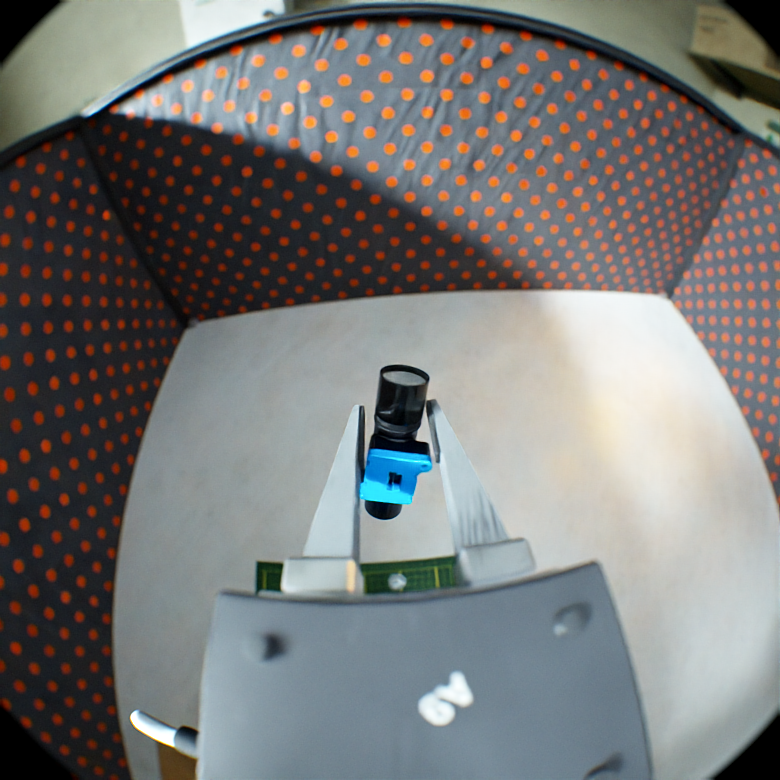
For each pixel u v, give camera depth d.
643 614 0.278
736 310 0.437
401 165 0.447
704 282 0.531
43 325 0.261
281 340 0.633
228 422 0.519
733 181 0.321
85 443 0.344
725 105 0.379
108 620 0.271
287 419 0.519
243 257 0.567
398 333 0.626
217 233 0.508
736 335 0.449
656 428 0.460
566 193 0.480
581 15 0.374
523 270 0.649
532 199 0.499
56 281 0.278
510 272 0.654
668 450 0.430
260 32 0.211
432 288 0.687
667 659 0.217
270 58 0.260
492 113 0.363
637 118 0.312
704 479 0.382
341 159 0.429
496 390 0.534
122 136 0.283
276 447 0.488
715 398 0.481
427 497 0.431
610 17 0.337
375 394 0.541
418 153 0.429
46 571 0.193
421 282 0.671
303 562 0.077
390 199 0.501
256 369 0.590
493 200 0.506
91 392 0.371
